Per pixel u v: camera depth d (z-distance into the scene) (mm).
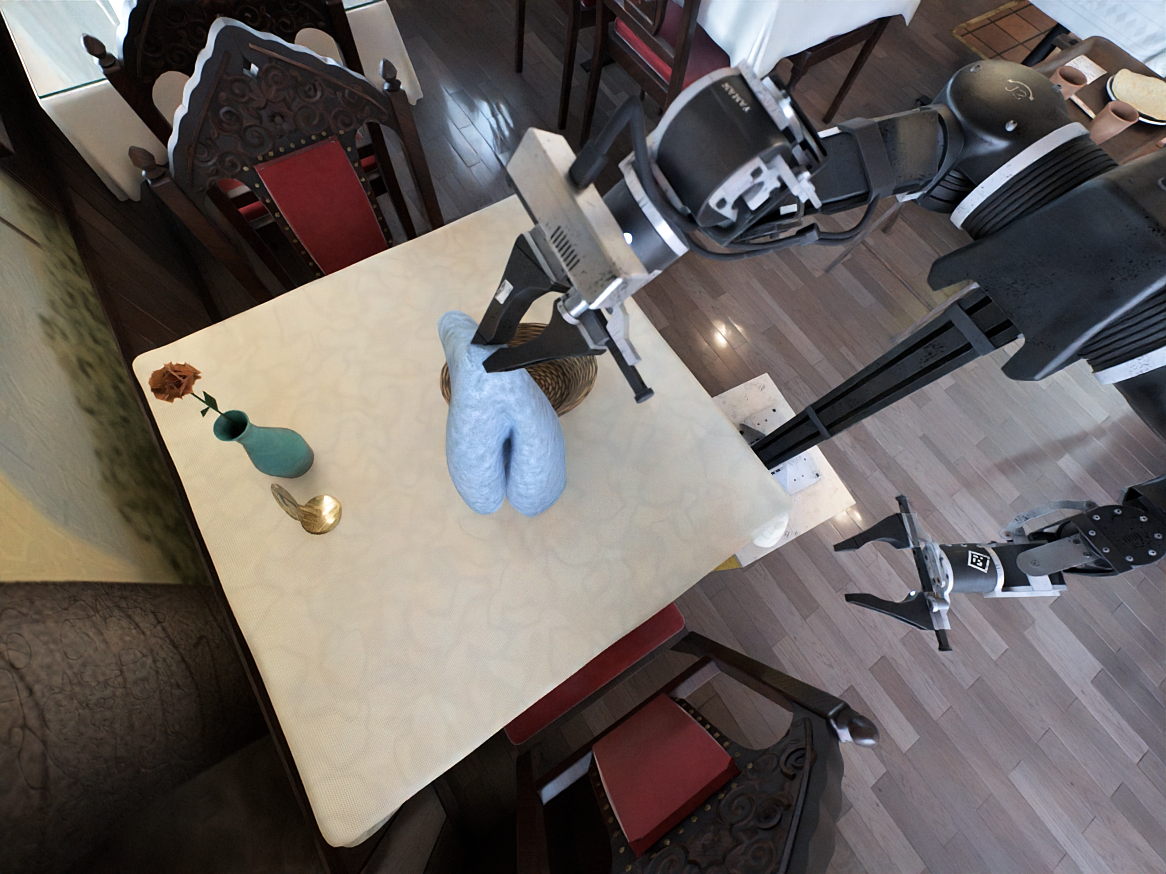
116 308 972
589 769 719
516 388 376
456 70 2120
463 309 827
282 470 651
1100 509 493
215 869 509
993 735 1336
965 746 1321
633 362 289
